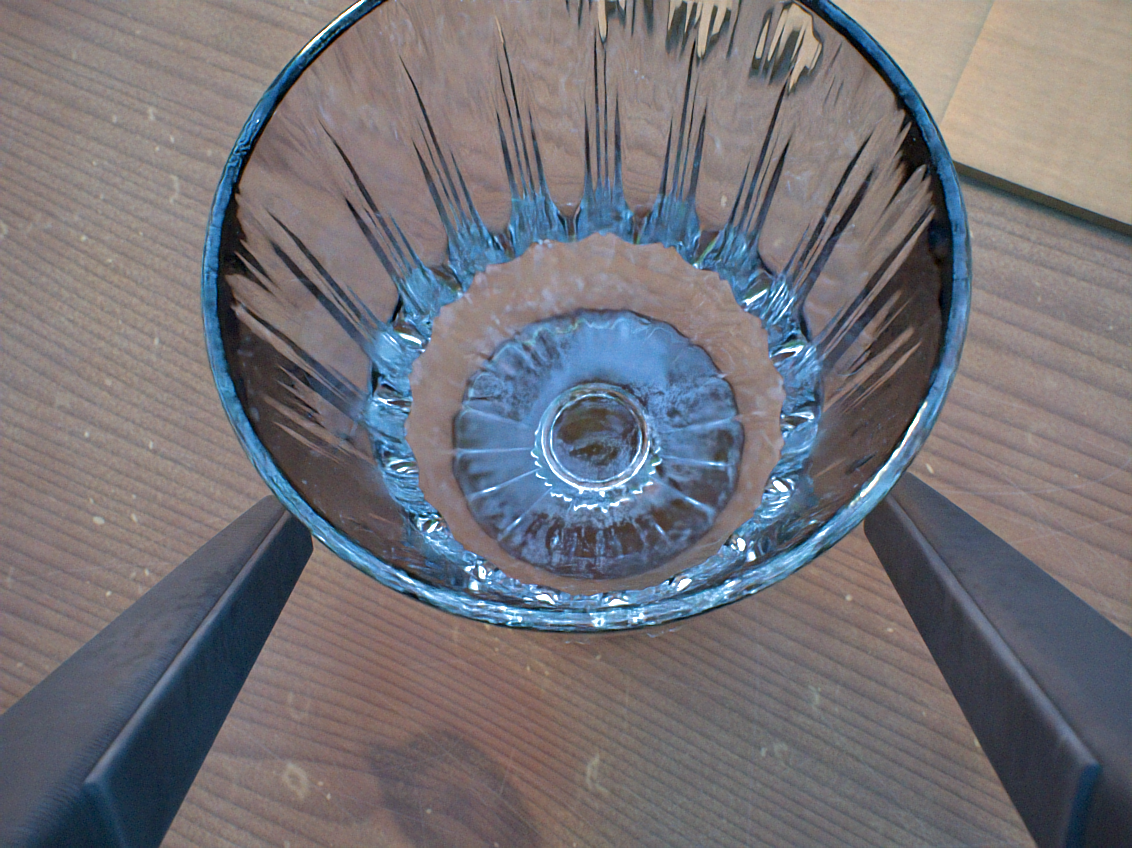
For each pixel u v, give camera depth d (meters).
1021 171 0.208
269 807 0.186
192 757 0.073
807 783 0.180
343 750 0.188
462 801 0.183
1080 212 0.206
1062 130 0.210
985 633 0.070
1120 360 0.198
